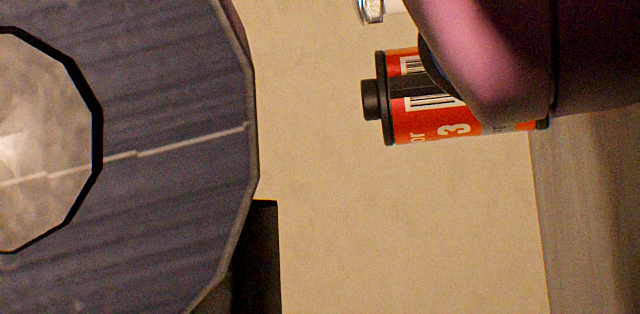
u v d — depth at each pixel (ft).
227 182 0.183
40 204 0.180
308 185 1.941
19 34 0.179
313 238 1.929
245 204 0.183
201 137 0.182
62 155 0.180
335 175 1.941
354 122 1.951
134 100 0.181
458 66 0.561
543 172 1.681
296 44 1.975
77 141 0.180
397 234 1.922
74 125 0.180
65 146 0.180
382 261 1.917
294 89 1.965
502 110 0.568
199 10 0.181
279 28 1.980
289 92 1.964
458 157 1.933
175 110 0.182
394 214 1.926
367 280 1.915
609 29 0.533
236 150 0.182
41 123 0.180
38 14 0.180
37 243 0.182
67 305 0.183
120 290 0.183
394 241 1.921
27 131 0.180
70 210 0.181
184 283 0.183
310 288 1.918
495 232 1.913
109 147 0.182
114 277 0.183
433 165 1.933
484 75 0.548
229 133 0.182
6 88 0.179
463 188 1.925
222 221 0.183
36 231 0.181
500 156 1.929
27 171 0.180
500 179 1.924
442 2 0.542
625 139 0.982
